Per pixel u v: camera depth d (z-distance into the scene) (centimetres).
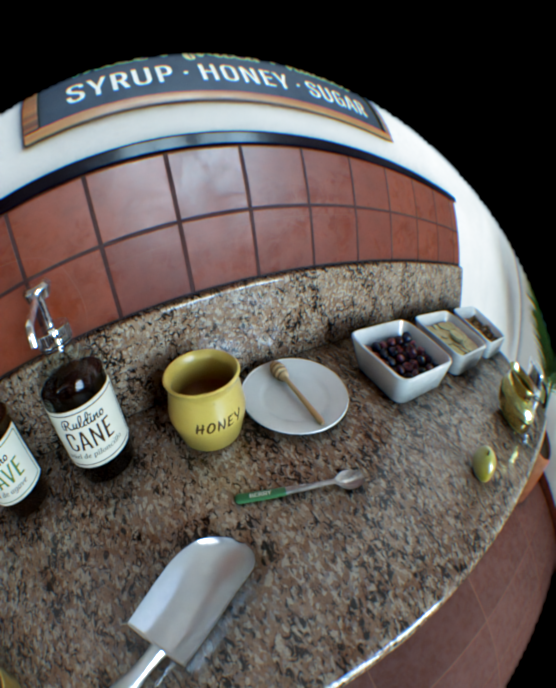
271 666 26.9
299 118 27.2
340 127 27.9
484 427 37.5
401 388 40.8
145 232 36.2
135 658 29.5
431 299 55.9
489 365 46.4
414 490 34.8
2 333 37.4
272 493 38.2
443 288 54.6
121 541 38.5
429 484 34.7
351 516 34.9
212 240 39.7
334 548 33.1
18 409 44.0
